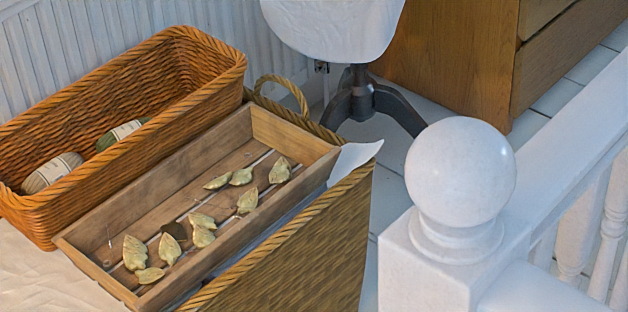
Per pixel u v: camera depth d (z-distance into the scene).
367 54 1.763
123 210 1.515
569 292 0.688
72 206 1.476
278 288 1.560
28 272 1.475
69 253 1.414
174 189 1.583
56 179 1.567
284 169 1.585
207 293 1.399
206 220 1.515
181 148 1.592
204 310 1.418
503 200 0.654
